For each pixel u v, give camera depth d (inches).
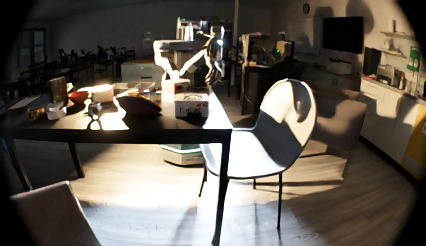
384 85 66.85
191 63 45.92
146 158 69.65
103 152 70.21
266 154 40.71
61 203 12.54
